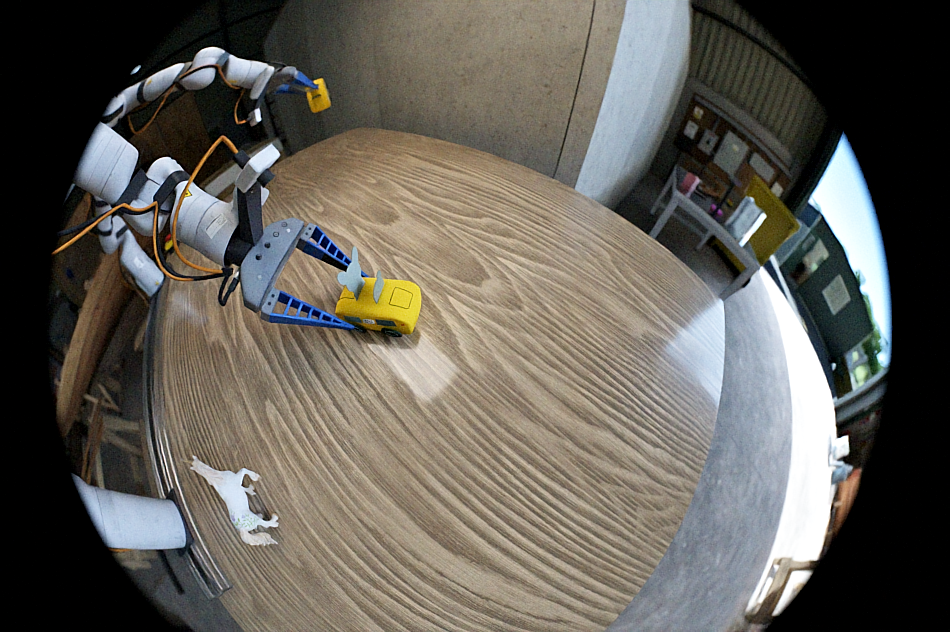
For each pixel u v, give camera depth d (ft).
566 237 1.508
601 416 0.915
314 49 2.367
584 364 1.041
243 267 0.607
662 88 2.338
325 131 5.097
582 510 0.710
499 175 1.948
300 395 0.896
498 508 0.729
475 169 1.996
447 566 0.595
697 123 5.732
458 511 0.719
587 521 0.683
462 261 1.326
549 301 1.213
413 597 0.503
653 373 1.021
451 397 0.947
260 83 0.630
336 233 1.450
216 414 0.765
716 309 1.311
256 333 1.032
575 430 0.887
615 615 0.380
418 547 0.631
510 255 1.372
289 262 1.309
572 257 1.405
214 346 0.959
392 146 2.402
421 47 1.777
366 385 0.949
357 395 0.924
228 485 0.461
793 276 9.563
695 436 0.829
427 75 2.182
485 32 1.285
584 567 0.568
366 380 0.960
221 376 0.876
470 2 0.936
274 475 0.692
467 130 2.659
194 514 0.415
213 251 0.513
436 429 0.878
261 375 0.917
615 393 0.969
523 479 0.788
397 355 1.027
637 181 8.116
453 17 1.201
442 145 2.386
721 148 5.391
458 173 1.931
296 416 0.845
